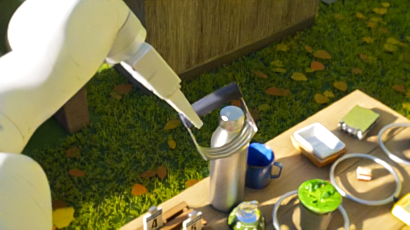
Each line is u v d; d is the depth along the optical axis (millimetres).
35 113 540
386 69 3139
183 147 2518
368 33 3467
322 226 1165
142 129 2624
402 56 3251
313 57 3225
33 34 615
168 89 769
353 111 1511
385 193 1305
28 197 434
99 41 580
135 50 735
